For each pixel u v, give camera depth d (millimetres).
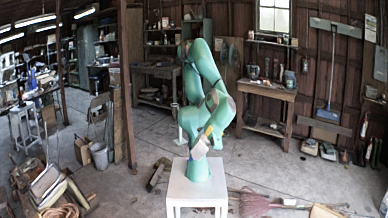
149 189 2636
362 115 2730
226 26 4120
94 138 3598
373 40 2310
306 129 3597
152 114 4903
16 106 3255
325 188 2404
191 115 1269
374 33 2265
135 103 5258
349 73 2843
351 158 2889
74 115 5059
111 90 5756
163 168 3046
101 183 2763
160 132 4125
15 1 3470
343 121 3087
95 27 6088
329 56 2996
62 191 1694
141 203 2465
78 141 3262
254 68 3602
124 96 2788
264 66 3854
